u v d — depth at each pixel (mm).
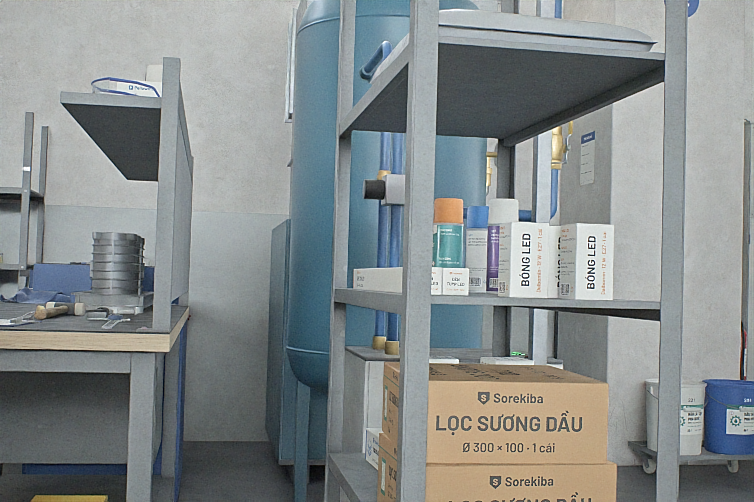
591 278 1578
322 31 3739
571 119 2009
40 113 5554
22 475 3596
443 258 2046
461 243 2062
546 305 1498
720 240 5390
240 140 5746
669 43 1542
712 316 5368
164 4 5694
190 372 5654
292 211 3907
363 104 1981
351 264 3618
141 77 5658
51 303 2624
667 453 1520
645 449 4931
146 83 2362
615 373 5259
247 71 5765
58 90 5575
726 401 4895
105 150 2806
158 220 2025
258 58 5779
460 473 1525
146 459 2013
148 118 2205
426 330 1460
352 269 3616
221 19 5748
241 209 5734
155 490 3425
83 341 1970
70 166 5573
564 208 5982
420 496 1450
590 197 5575
